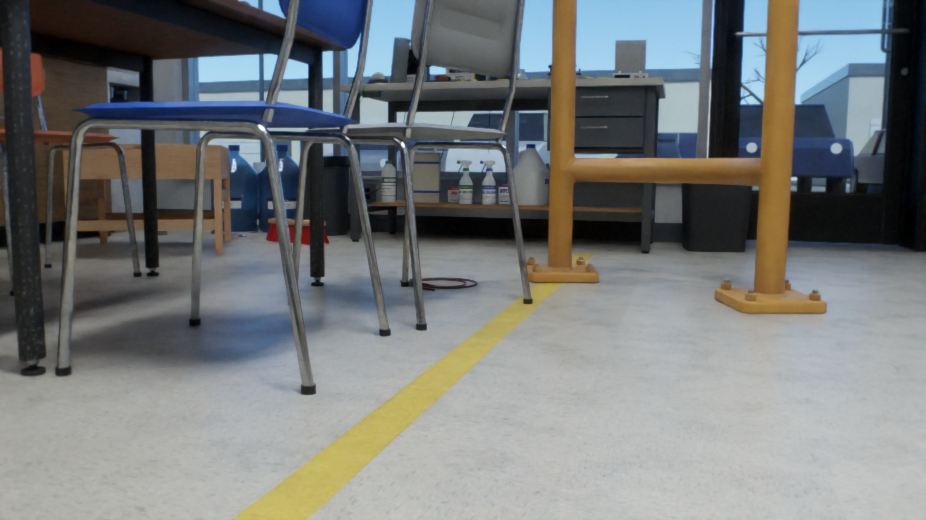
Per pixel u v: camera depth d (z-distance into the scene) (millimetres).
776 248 1934
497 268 2709
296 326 1157
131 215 2382
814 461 907
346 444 954
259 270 2585
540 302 2011
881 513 764
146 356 1385
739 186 3299
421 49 1624
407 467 883
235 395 1155
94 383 1204
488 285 2304
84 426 1002
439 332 1627
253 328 1644
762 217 1946
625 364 1370
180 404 1105
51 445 929
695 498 803
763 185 1938
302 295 2083
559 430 1016
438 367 1335
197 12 1629
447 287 2227
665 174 2374
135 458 895
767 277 1949
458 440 975
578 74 3657
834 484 838
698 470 880
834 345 1532
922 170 3432
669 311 1900
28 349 1228
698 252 3334
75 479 829
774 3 1870
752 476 862
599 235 3907
